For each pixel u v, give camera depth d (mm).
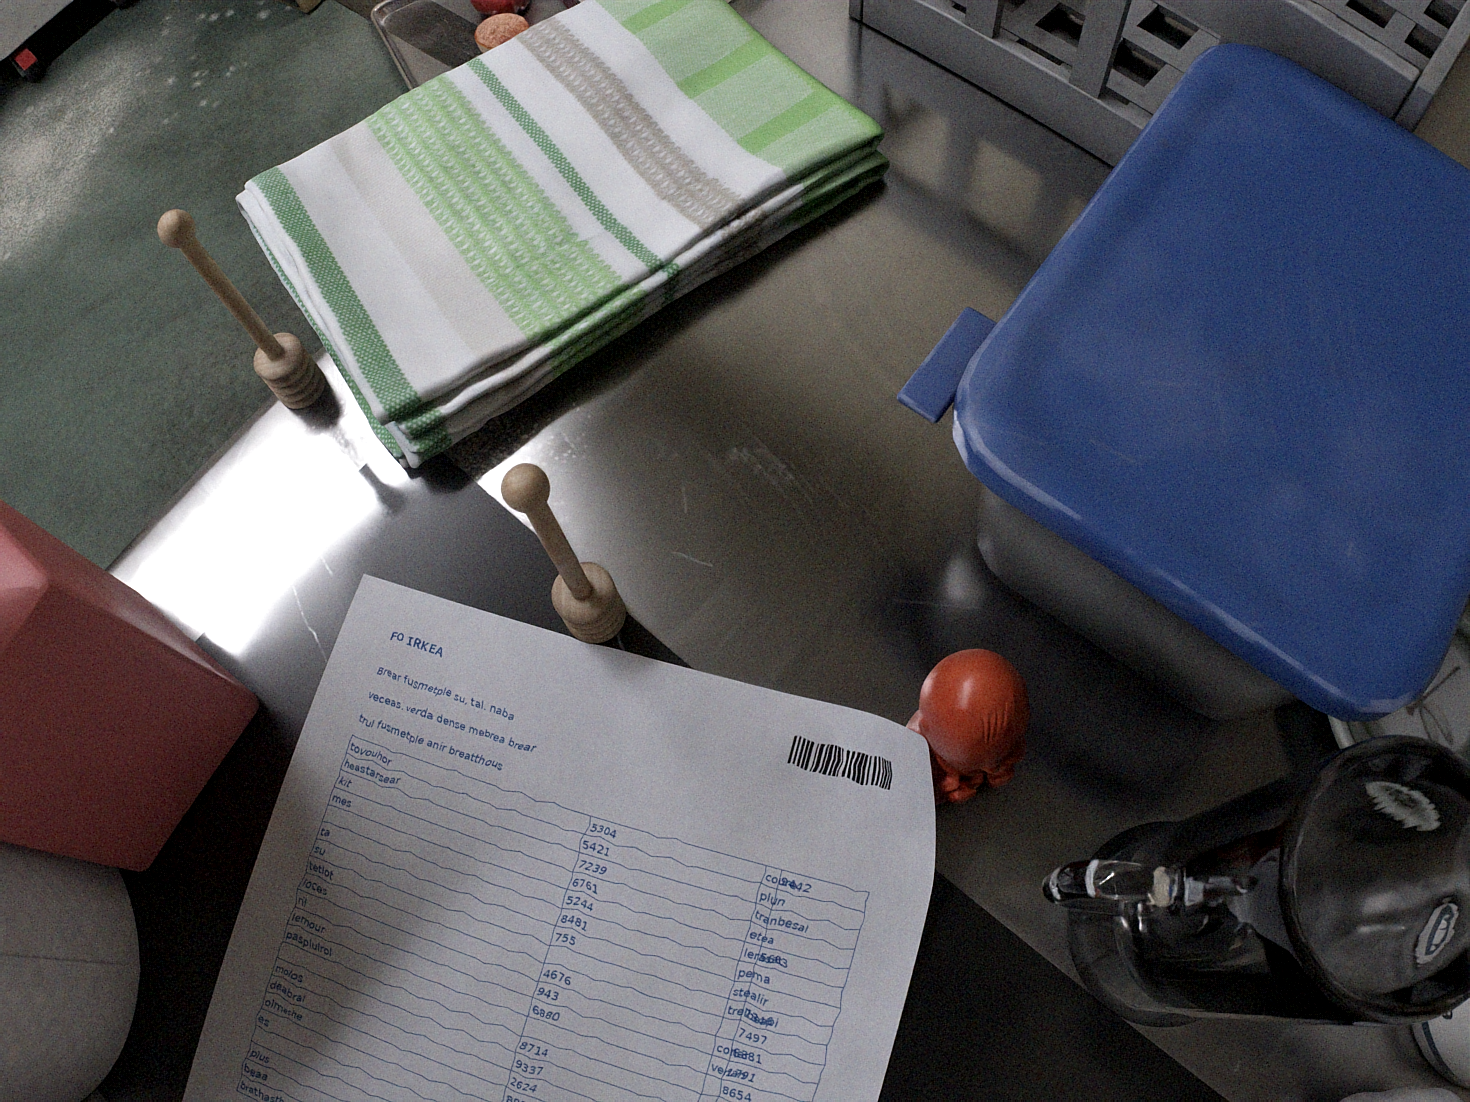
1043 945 315
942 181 421
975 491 371
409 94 433
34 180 1664
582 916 323
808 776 336
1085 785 333
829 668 351
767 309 402
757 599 361
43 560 249
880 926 317
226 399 1456
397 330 381
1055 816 330
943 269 405
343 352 369
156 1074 306
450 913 325
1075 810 330
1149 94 424
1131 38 437
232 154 1636
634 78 427
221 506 383
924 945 316
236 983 318
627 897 325
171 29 1784
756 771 338
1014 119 433
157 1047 310
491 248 401
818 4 463
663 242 392
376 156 424
